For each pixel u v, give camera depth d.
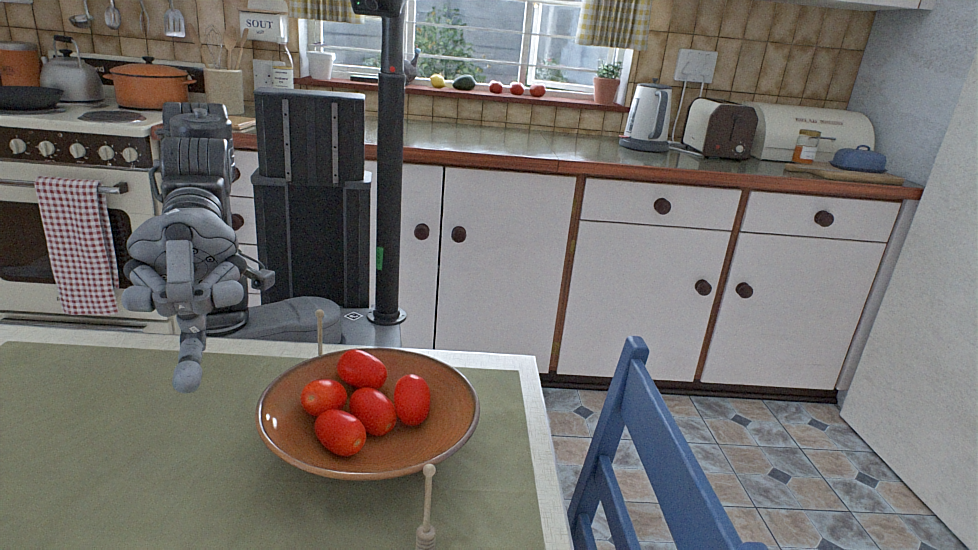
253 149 1.894
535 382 0.938
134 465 0.695
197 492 0.665
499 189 1.952
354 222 1.310
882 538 1.723
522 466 0.752
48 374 0.845
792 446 2.096
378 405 0.748
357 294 1.379
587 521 0.845
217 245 0.594
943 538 1.744
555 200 1.973
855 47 2.356
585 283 2.094
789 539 1.688
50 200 1.776
